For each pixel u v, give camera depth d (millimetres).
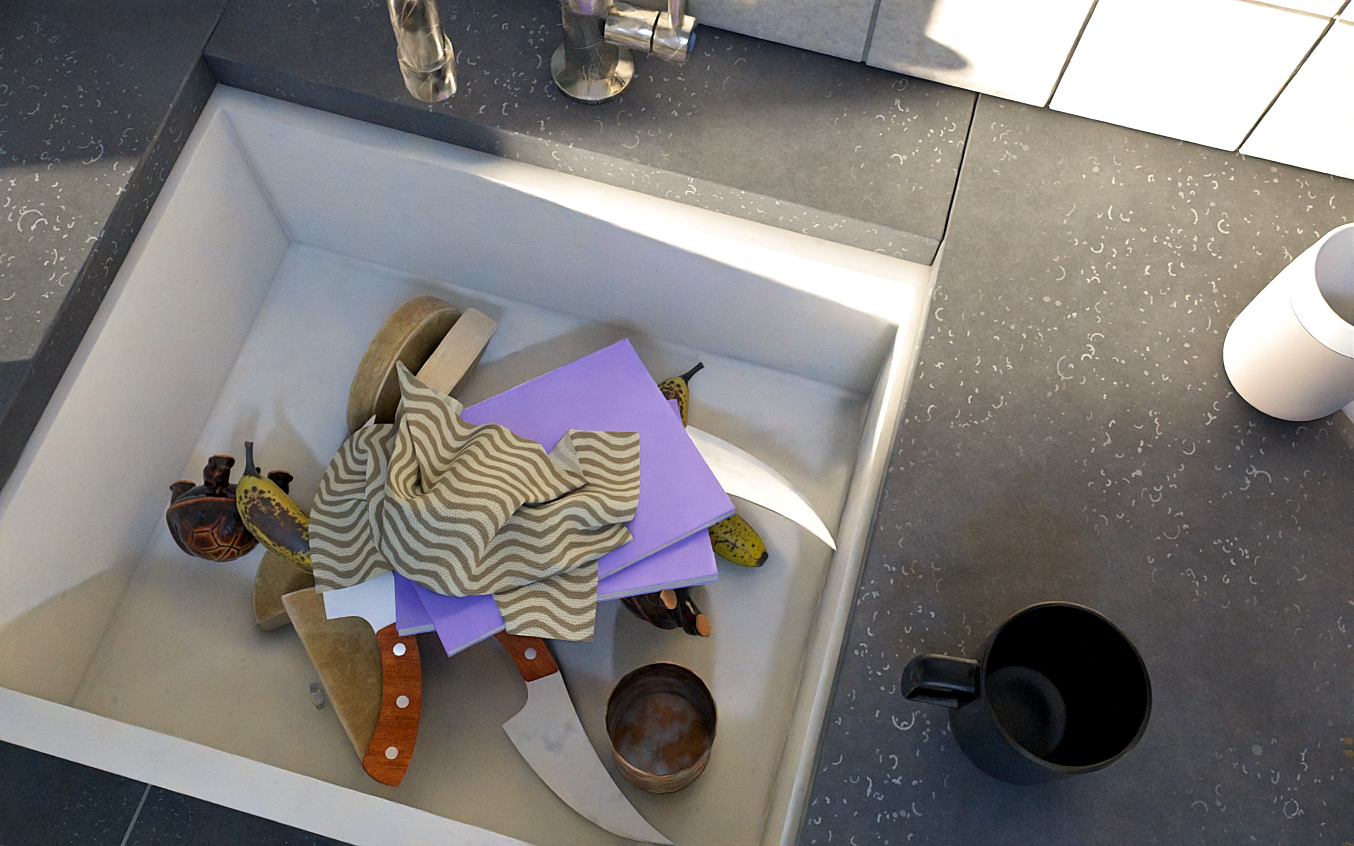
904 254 851
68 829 1540
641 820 897
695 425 1016
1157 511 756
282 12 885
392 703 882
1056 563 743
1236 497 761
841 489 997
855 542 783
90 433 847
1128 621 730
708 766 914
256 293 1030
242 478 898
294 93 885
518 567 850
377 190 943
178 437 967
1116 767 699
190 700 926
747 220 870
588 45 821
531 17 888
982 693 611
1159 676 718
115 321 840
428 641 945
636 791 907
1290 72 775
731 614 958
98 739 730
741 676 940
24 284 800
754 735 923
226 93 901
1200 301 811
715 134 854
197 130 889
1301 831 688
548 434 917
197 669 935
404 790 904
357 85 863
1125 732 623
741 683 938
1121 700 643
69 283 801
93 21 878
